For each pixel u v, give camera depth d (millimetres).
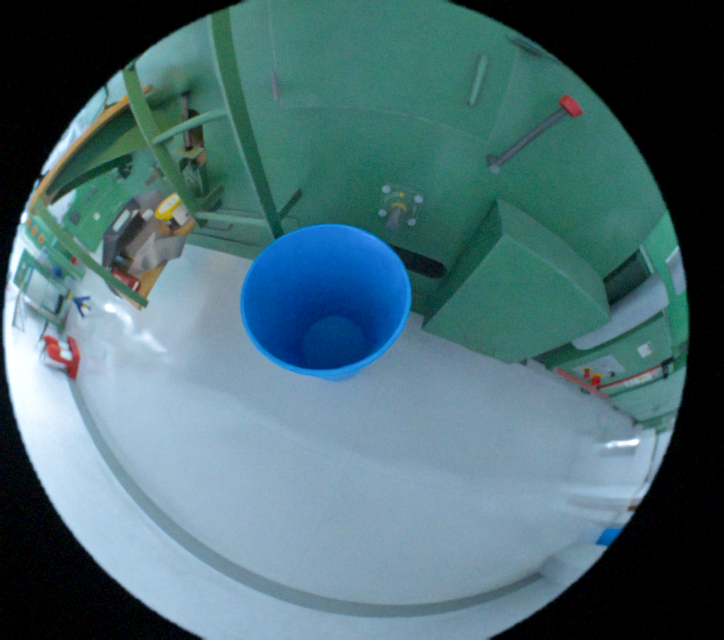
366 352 798
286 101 233
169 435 665
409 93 178
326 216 544
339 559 506
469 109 163
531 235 261
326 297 708
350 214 509
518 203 277
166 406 711
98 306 902
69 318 878
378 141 296
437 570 446
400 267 393
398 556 505
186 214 491
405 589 406
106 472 391
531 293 320
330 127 290
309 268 550
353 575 466
